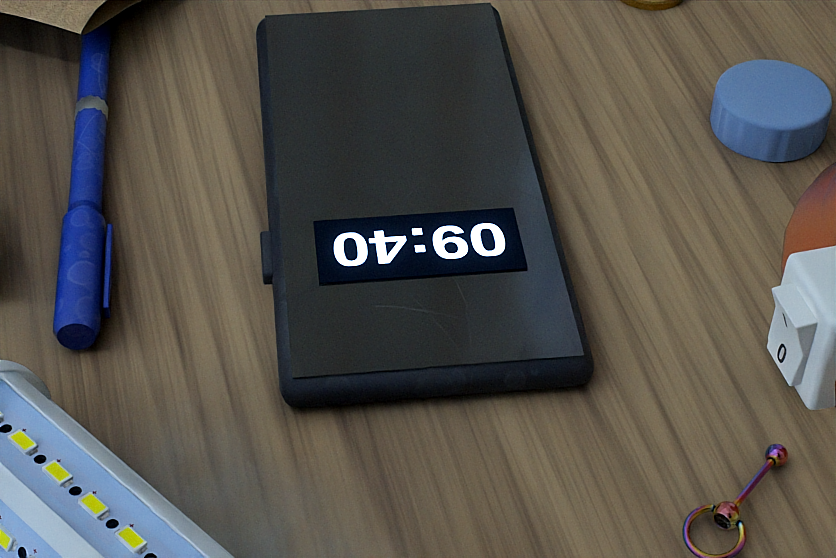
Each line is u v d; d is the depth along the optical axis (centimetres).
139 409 34.2
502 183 38.5
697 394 34.7
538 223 37.4
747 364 35.4
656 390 34.8
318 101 40.9
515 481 32.8
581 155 40.9
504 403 34.4
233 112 42.1
